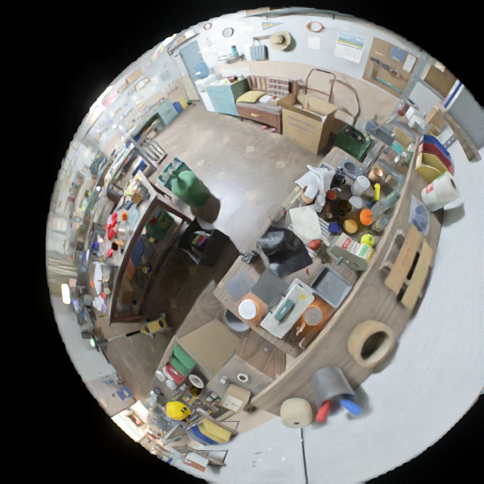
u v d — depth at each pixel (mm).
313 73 932
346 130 1431
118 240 888
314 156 1808
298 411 199
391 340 229
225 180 1769
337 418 200
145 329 1320
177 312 1513
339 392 174
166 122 2043
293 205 844
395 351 250
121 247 858
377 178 810
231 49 601
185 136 2000
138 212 914
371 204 843
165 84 1126
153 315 1497
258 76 1167
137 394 1076
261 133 1903
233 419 512
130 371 1233
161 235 1409
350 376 261
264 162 1800
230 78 1140
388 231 315
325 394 182
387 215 831
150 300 1532
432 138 325
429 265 272
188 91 1879
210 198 1733
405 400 115
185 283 1571
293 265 784
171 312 1512
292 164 1786
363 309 288
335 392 177
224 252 1622
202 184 1498
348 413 194
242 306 710
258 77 1189
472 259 150
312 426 219
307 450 128
